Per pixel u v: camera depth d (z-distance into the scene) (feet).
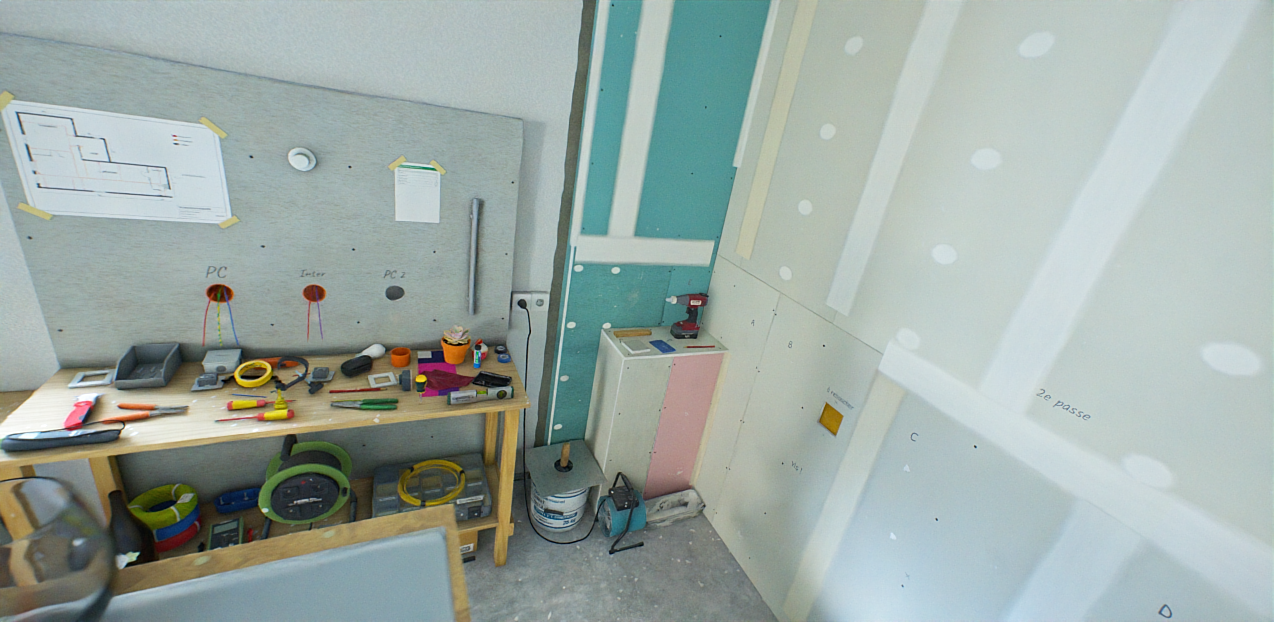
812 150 6.308
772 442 7.085
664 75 6.597
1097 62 3.810
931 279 4.957
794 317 6.654
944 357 4.856
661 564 7.619
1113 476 3.767
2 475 4.239
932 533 5.005
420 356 6.551
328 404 5.373
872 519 5.625
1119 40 3.704
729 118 7.268
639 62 6.387
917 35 5.043
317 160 5.369
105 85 4.521
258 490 6.459
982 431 4.559
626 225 7.281
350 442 6.854
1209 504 3.358
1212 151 3.312
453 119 5.753
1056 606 4.109
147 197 4.933
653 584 7.276
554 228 7.050
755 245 7.331
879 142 5.446
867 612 5.716
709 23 6.563
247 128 5.024
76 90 4.464
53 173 4.614
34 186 4.600
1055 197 4.040
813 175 6.303
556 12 5.937
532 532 7.746
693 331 8.033
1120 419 3.724
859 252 5.708
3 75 4.259
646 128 6.795
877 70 5.454
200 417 4.890
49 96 4.415
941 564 4.933
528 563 7.234
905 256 5.202
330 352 6.248
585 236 7.077
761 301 7.239
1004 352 4.383
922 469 5.082
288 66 5.124
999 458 4.442
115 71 4.510
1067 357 3.989
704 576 7.555
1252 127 3.168
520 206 6.716
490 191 6.261
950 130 4.765
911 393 5.172
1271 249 3.109
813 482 6.405
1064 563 4.049
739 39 6.831
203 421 4.848
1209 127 3.323
